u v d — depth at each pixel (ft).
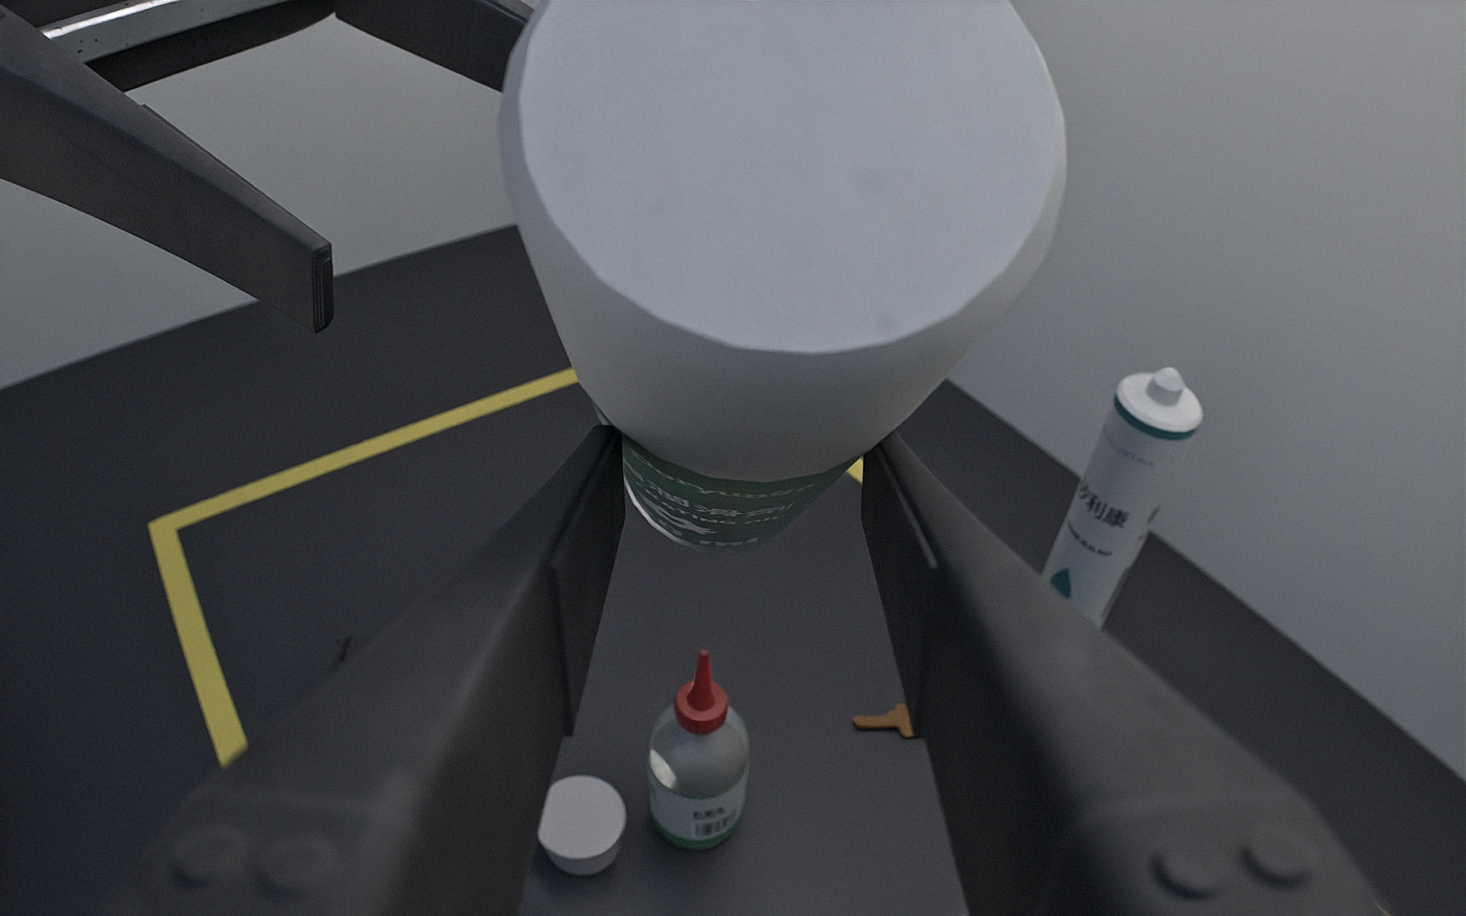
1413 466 1.582
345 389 2.452
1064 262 2.159
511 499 2.167
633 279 0.277
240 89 2.382
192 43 0.672
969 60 0.299
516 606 0.276
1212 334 1.885
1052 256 2.183
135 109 0.460
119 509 2.035
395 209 2.920
